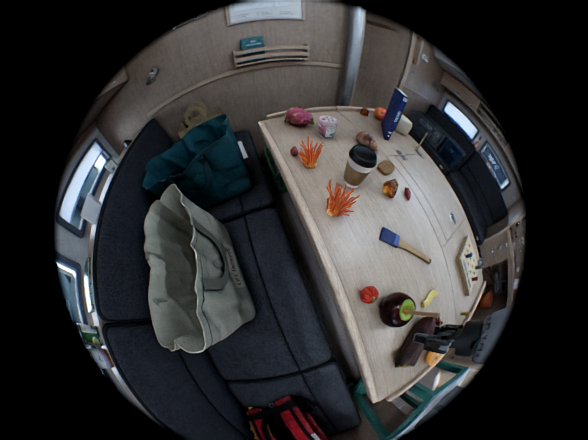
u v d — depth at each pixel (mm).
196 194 518
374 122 487
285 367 398
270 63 449
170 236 405
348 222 315
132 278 260
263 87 617
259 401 311
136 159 343
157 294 253
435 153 854
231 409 241
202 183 474
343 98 738
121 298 183
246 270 533
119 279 203
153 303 222
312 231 292
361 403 327
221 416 167
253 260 552
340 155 391
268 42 293
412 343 174
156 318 203
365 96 1004
